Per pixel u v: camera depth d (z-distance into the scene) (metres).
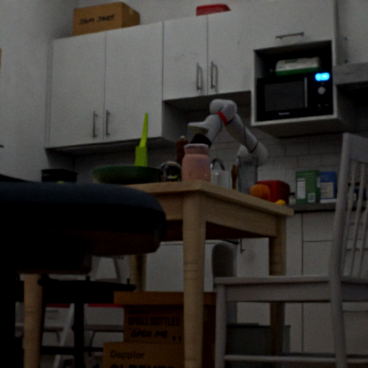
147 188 2.817
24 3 5.670
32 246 1.235
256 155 3.668
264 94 5.088
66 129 5.719
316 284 2.693
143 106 5.480
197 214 2.752
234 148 5.522
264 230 3.263
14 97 5.528
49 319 5.259
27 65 5.666
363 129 5.164
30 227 1.109
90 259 1.371
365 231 2.827
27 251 1.234
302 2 5.032
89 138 5.629
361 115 5.180
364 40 4.893
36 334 2.986
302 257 4.614
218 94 5.271
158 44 5.492
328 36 4.934
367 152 2.783
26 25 5.678
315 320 4.527
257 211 3.215
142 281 3.632
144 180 2.945
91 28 5.789
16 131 5.527
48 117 5.797
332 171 4.764
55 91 5.800
